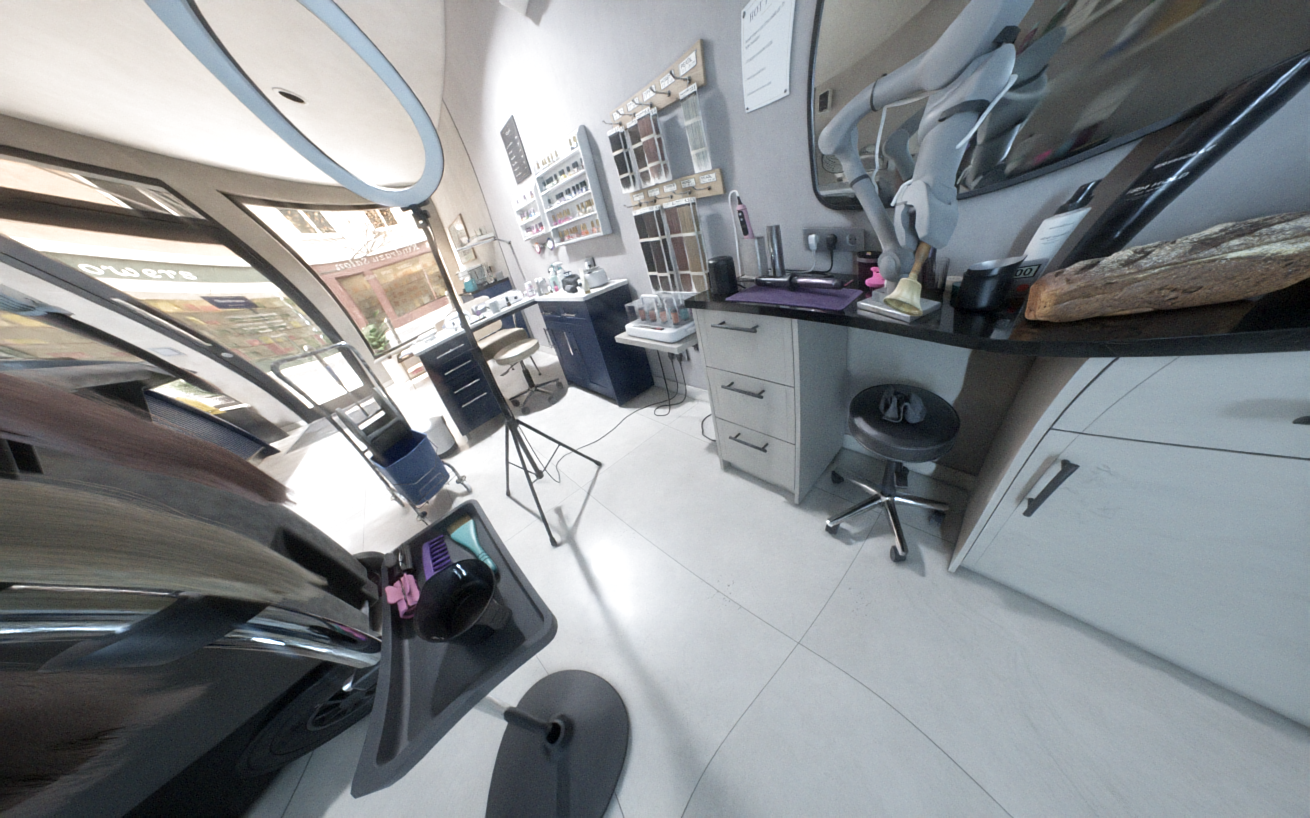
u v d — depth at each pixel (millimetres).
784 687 781
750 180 1163
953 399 1039
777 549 1178
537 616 419
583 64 1344
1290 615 570
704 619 1017
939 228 497
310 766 876
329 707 841
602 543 1370
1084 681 700
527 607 433
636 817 639
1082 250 649
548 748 705
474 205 3147
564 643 1016
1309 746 673
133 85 2480
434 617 396
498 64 1753
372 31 1964
